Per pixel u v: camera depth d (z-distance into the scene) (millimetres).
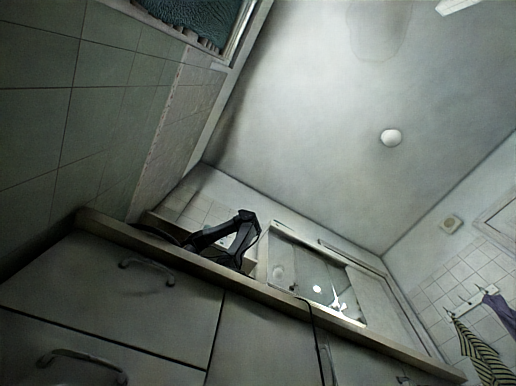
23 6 240
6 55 248
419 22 1793
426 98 2042
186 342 468
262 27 1817
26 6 243
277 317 645
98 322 416
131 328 436
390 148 2252
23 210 384
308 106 2082
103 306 440
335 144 2238
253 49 1885
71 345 373
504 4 1738
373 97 2043
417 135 2192
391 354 768
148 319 464
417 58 1904
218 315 553
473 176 2311
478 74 1953
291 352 580
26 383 318
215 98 1458
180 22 362
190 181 1901
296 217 2486
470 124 2141
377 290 2170
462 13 1765
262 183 2436
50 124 348
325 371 590
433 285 2151
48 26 274
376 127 2161
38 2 251
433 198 2500
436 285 2127
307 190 2469
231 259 776
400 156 2288
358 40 1850
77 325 397
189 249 947
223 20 534
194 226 1475
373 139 2213
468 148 2245
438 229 2376
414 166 2334
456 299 1933
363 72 1954
